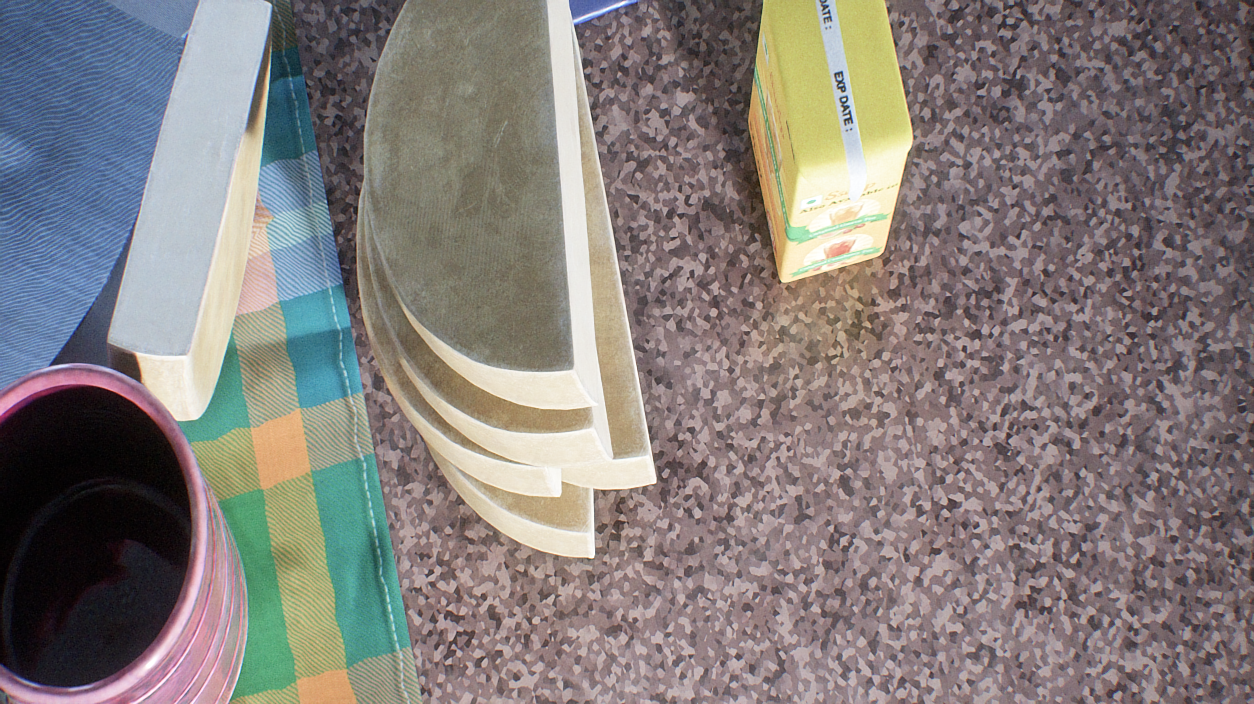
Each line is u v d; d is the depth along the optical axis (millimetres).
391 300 1106
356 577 1192
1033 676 1186
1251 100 1235
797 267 1204
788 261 1196
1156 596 1192
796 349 1212
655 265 1219
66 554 1185
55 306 1200
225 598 1133
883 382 1210
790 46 1127
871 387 1209
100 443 1173
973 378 1210
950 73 1237
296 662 1185
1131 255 1221
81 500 1190
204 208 1141
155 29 1232
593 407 1084
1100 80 1236
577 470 1147
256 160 1201
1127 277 1219
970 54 1238
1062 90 1235
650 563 1194
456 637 1188
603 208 1163
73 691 1075
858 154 1118
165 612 1181
